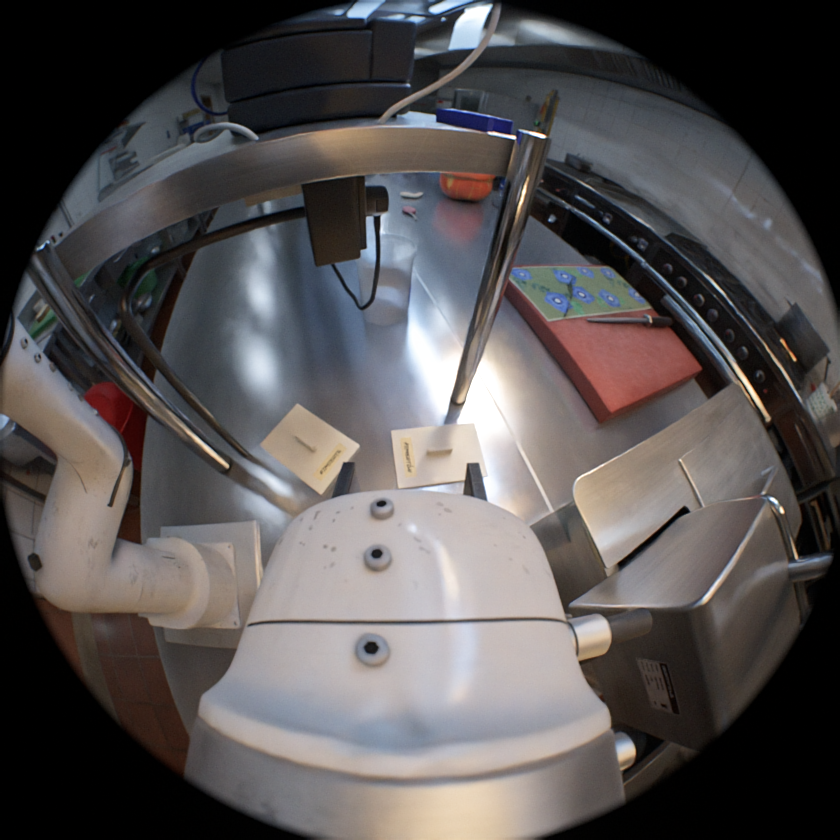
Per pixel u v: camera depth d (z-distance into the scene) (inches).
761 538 3.86
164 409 10.49
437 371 22.14
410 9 12.56
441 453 18.36
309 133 5.35
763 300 44.66
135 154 46.25
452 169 7.78
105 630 27.25
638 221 51.65
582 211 67.74
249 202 13.15
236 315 23.99
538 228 39.38
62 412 3.52
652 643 4.32
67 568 3.85
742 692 2.04
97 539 5.20
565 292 26.79
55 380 3.22
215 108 122.24
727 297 38.39
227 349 21.83
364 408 20.02
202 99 97.68
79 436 4.29
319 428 18.68
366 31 4.25
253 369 20.96
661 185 60.11
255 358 21.51
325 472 17.26
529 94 82.45
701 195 48.68
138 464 38.74
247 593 13.12
